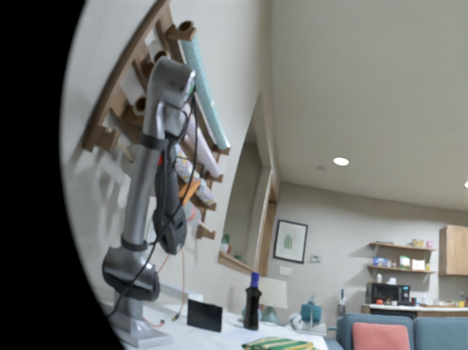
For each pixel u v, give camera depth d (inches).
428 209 195.51
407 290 151.43
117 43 16.91
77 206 13.31
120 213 20.74
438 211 197.20
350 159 141.81
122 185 21.23
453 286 178.62
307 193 173.48
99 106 15.76
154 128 14.95
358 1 69.08
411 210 191.44
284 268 150.35
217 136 45.41
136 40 19.24
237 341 24.08
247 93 68.75
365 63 87.90
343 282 158.83
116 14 15.44
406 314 140.77
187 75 15.97
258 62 72.13
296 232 161.29
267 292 75.77
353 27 76.18
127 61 18.25
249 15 54.26
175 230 22.76
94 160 16.06
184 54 28.65
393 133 120.90
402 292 150.11
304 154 139.43
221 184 59.18
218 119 42.71
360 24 75.36
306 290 149.62
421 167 146.37
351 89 98.25
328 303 150.64
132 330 10.92
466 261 176.03
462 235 182.46
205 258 50.17
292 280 149.23
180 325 21.46
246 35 56.37
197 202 43.55
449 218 197.63
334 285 156.34
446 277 179.85
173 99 15.67
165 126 20.76
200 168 43.76
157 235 14.04
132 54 18.76
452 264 172.49
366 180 162.62
